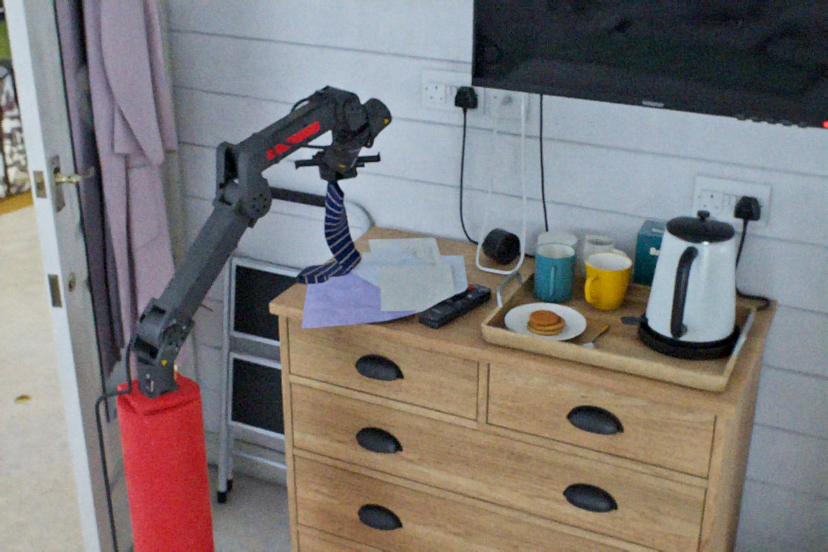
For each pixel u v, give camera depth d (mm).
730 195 2142
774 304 2133
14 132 4909
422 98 2360
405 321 2064
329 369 2151
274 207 2652
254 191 1830
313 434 2233
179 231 2790
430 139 2396
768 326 2058
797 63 1869
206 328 2899
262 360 2730
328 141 2514
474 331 2027
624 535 1988
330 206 2179
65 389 2326
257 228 2699
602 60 2016
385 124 2033
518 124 2291
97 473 2461
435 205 2452
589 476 1975
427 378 2053
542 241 2228
